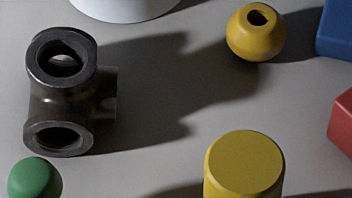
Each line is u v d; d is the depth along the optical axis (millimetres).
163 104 672
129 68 689
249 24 667
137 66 690
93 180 639
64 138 647
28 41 703
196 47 699
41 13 718
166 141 655
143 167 644
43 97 624
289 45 699
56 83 607
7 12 719
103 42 702
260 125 661
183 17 714
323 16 686
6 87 681
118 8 696
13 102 673
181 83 681
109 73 640
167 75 685
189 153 649
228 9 718
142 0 691
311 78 683
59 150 643
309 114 666
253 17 681
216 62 691
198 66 689
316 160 646
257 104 671
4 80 684
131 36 705
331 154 648
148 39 703
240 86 679
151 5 699
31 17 716
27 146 635
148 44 701
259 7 675
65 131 650
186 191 633
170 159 647
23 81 683
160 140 655
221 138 550
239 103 672
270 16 670
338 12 687
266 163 541
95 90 633
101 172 642
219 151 545
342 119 623
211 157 543
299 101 672
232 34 673
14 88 680
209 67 689
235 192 531
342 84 680
